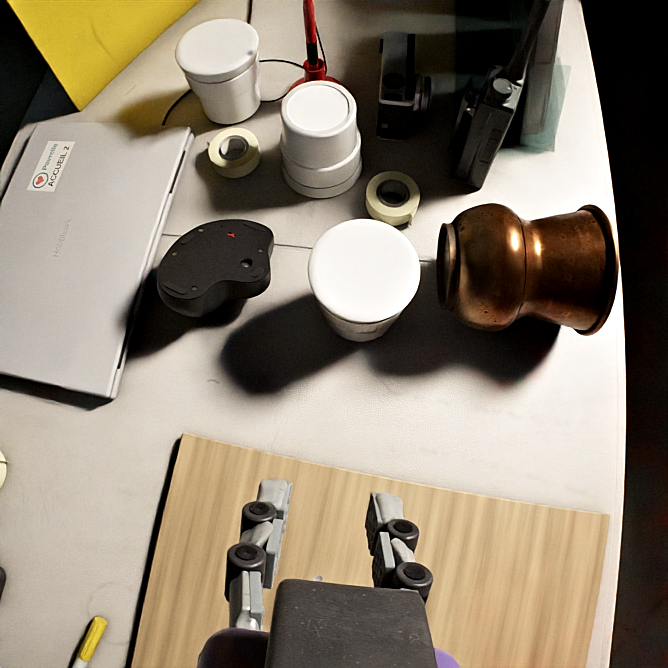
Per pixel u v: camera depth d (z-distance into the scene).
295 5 0.609
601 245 0.375
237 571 0.147
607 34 1.549
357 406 0.458
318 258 0.398
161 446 0.451
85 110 0.568
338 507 0.423
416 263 0.396
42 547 0.425
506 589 0.398
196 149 0.542
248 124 0.550
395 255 0.399
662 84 1.481
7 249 0.492
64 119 0.566
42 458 0.449
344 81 0.566
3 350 0.460
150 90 0.572
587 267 0.377
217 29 0.477
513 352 0.469
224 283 0.437
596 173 0.525
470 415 0.453
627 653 1.007
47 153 0.526
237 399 0.462
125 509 0.435
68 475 0.444
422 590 0.149
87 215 0.499
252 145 0.519
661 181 1.365
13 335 0.464
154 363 0.474
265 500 0.186
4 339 0.463
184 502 0.426
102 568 0.420
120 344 0.459
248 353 0.474
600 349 0.467
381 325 0.409
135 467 0.446
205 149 0.542
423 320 0.480
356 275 0.396
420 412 0.455
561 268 0.383
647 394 1.185
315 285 0.392
